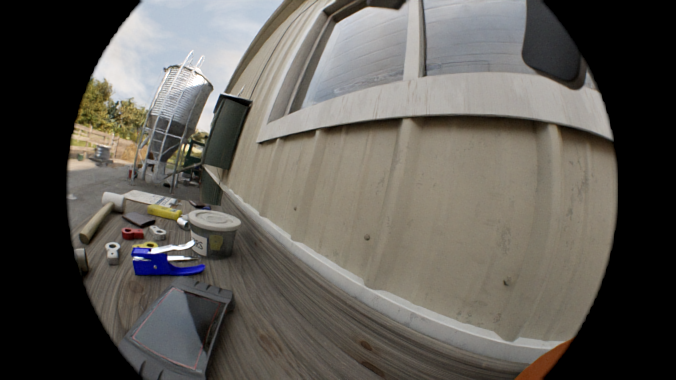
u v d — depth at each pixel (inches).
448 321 6.17
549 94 3.66
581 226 2.61
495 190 6.49
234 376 3.83
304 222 15.41
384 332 6.60
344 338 7.91
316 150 15.61
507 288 5.00
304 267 11.61
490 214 6.52
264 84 40.48
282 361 5.95
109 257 3.99
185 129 132.22
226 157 41.76
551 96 3.58
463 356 3.95
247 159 32.78
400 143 9.91
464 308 6.12
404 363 5.37
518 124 5.75
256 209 23.97
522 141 5.61
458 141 8.13
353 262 11.40
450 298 6.85
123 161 167.82
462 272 6.84
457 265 7.12
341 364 6.62
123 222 9.25
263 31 88.60
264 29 86.53
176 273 8.60
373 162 11.89
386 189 10.77
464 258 6.97
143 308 3.94
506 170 6.13
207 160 37.69
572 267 2.54
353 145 13.44
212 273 11.53
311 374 5.53
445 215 8.03
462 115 7.42
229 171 44.94
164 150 124.20
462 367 3.63
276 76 34.46
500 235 5.95
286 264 12.77
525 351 2.42
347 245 11.89
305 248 14.19
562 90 2.91
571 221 3.18
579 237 2.60
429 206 8.82
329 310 9.09
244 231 20.59
